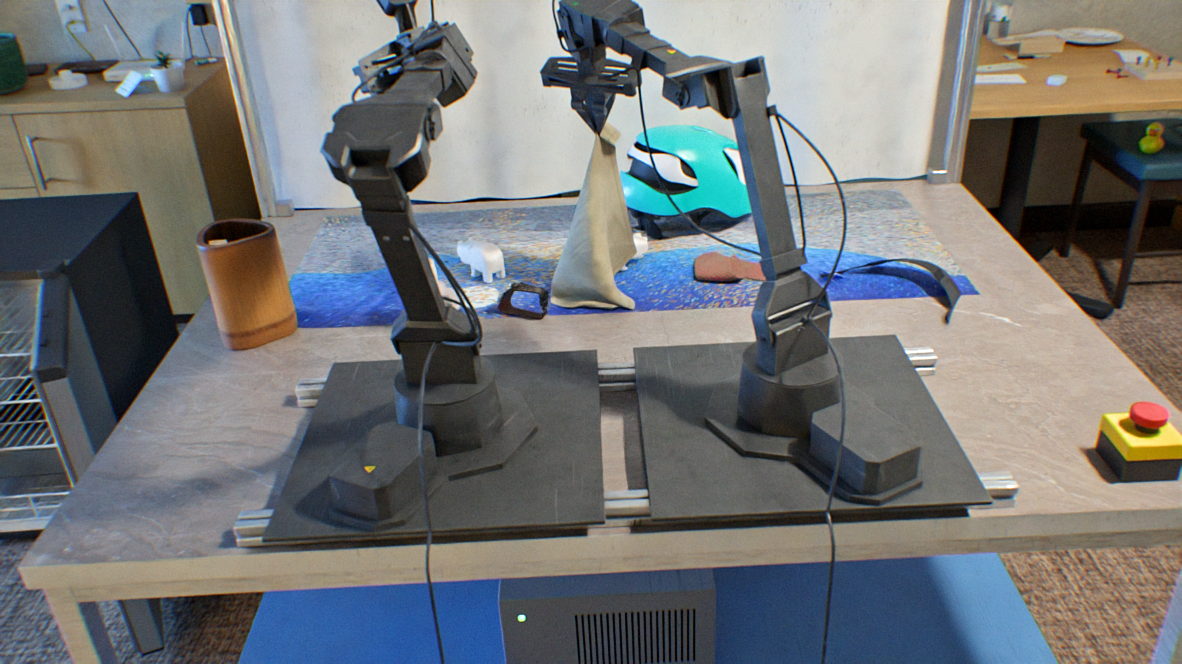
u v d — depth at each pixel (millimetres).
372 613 1841
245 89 1898
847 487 1128
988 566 1885
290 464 1285
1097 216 3702
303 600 1878
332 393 1362
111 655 1252
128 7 3286
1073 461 1227
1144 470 1179
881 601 1817
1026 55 3074
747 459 1195
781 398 1194
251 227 1550
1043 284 1637
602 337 1542
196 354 1546
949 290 1596
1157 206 3455
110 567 1140
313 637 1795
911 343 1489
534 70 1941
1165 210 3695
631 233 1702
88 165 3017
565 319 1598
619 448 1287
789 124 1158
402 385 1217
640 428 1324
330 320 1625
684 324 1568
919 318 1555
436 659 1739
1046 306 1572
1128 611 2079
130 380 2340
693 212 1797
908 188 2026
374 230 1020
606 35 1322
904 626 1763
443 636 1784
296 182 2039
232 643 2099
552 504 1136
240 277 1496
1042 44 3111
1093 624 2052
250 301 1519
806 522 1147
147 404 1425
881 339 1431
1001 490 1143
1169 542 1187
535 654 1644
